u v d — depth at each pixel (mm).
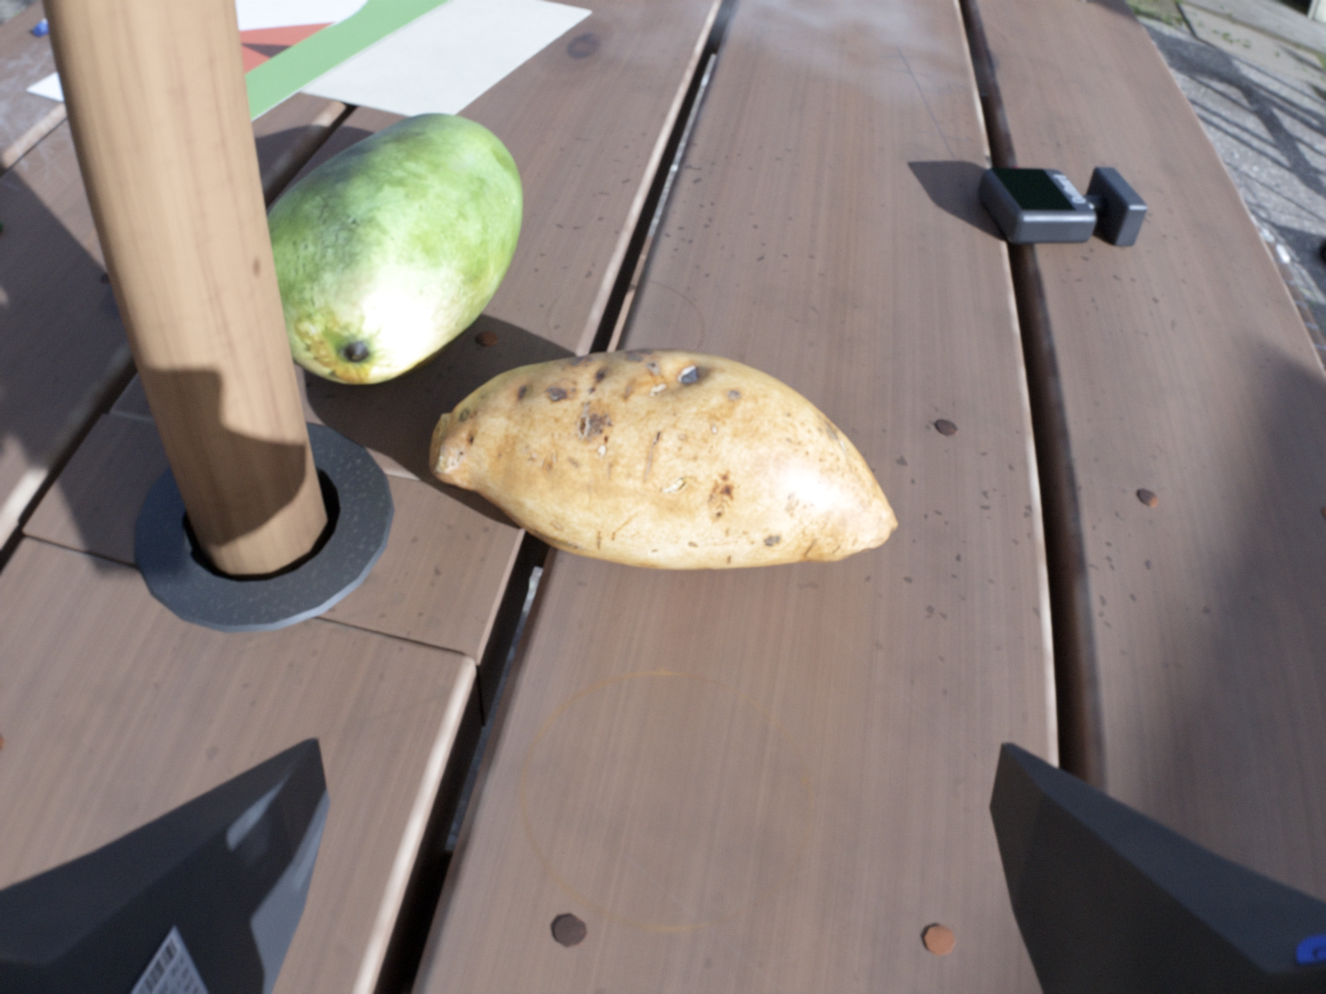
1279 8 3422
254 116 403
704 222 371
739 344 324
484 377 303
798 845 212
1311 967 60
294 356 258
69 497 257
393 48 457
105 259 181
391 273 251
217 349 196
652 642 245
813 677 242
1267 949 67
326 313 247
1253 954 67
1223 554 281
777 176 399
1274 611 267
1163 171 453
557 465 232
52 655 222
